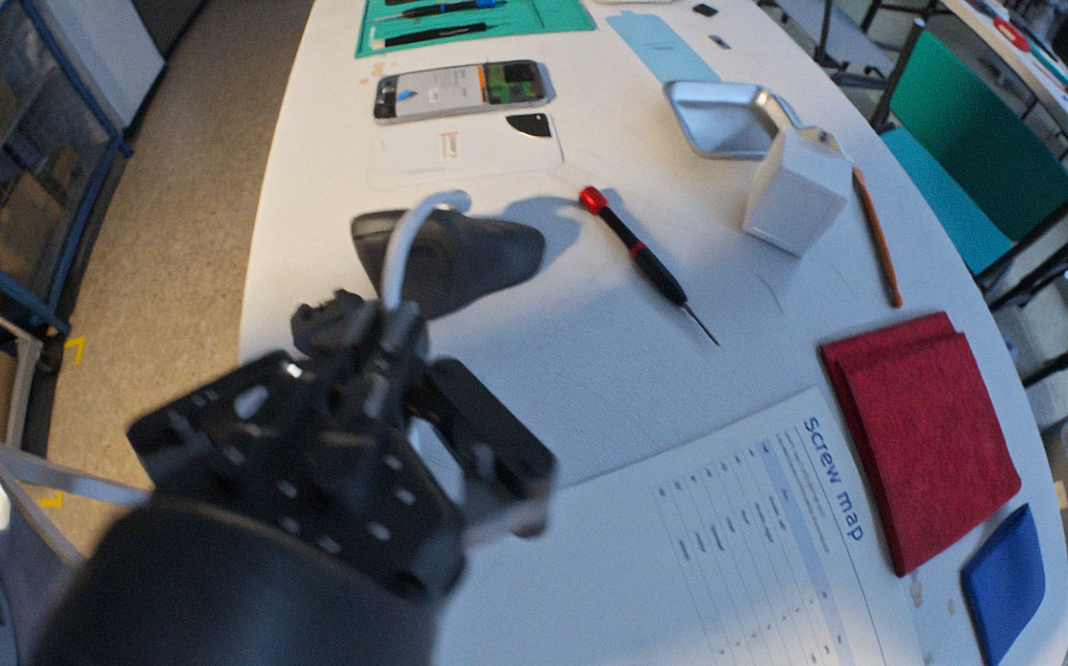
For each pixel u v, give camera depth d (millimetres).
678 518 221
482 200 318
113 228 1288
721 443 238
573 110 366
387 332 157
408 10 437
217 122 1521
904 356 250
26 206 989
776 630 190
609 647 192
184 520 54
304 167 340
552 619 199
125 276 1186
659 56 410
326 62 415
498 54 409
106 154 1321
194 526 53
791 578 202
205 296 1144
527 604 203
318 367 134
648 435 242
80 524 826
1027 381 873
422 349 165
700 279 288
